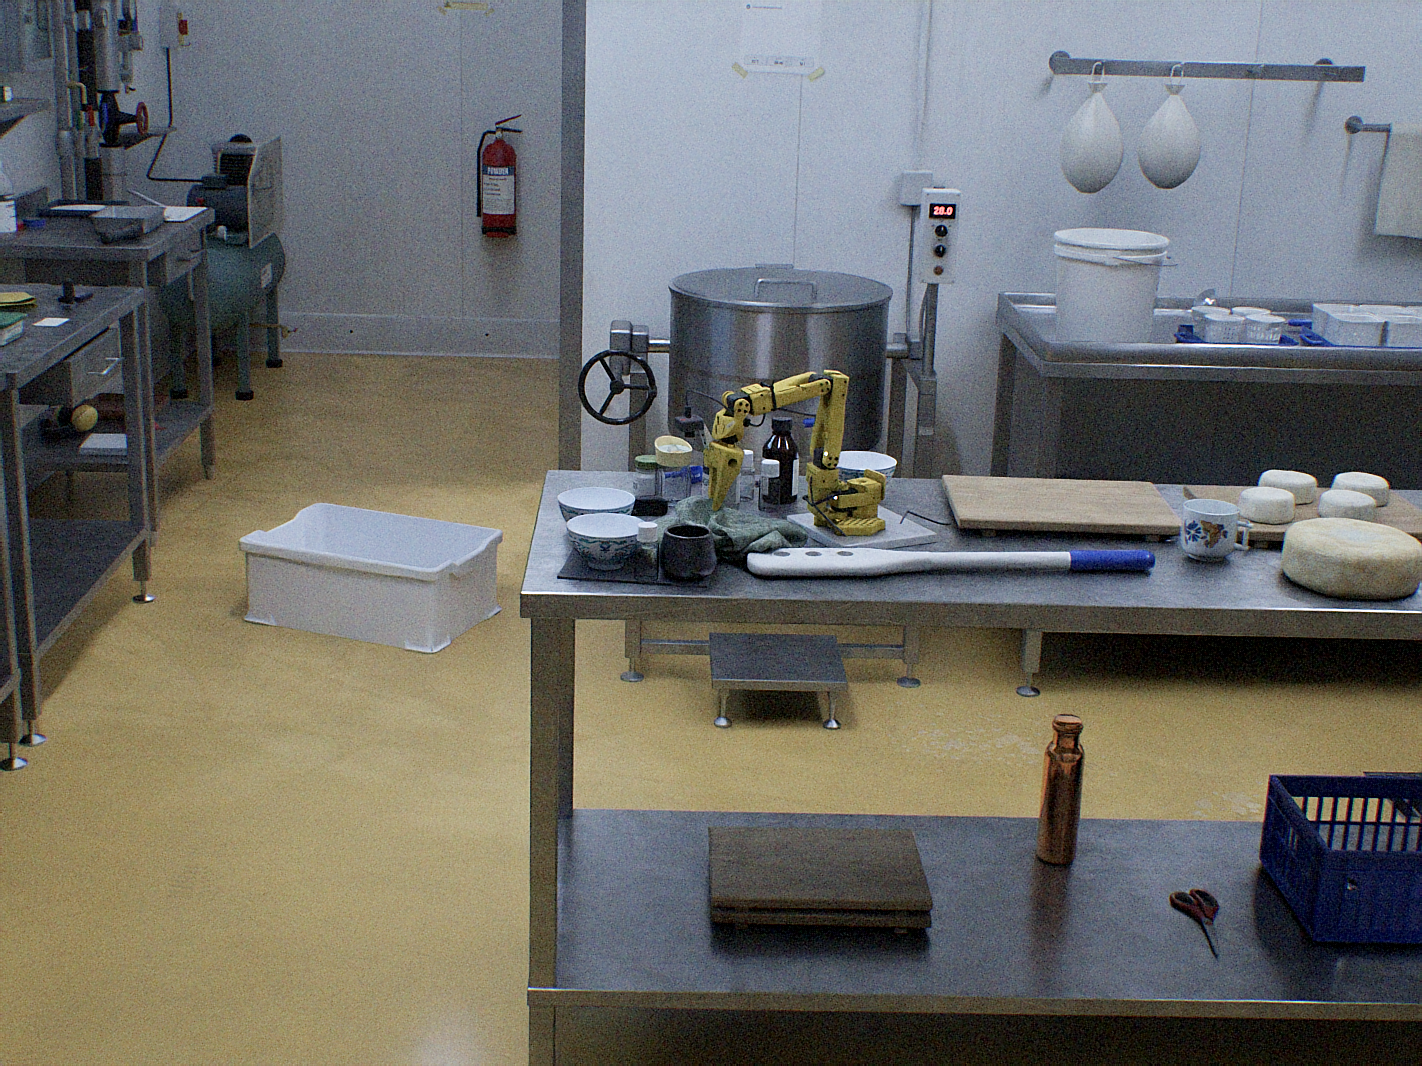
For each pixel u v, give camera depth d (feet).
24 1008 10.646
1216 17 16.333
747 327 14.865
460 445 22.750
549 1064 9.636
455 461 22.047
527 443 22.932
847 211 16.749
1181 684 15.922
